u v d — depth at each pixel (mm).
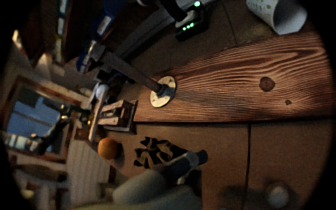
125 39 575
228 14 234
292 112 91
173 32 391
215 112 164
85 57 460
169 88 247
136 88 413
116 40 561
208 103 177
